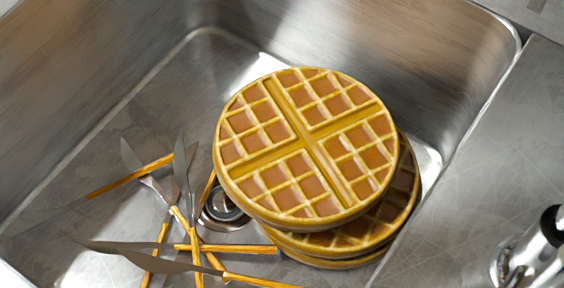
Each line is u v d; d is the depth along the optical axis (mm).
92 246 658
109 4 653
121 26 686
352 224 638
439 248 442
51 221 679
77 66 658
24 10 563
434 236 446
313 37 713
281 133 647
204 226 675
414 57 641
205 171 708
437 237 445
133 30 707
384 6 617
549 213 392
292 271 652
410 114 707
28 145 653
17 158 649
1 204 662
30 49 592
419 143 724
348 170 626
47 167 696
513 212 455
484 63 588
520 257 403
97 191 681
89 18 638
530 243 387
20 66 592
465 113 644
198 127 736
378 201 617
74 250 663
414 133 725
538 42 530
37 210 669
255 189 615
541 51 525
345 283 645
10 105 605
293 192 614
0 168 635
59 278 648
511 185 465
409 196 652
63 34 619
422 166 711
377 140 640
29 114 633
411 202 648
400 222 637
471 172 470
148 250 663
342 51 700
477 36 575
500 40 556
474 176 469
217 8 778
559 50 526
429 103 676
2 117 604
